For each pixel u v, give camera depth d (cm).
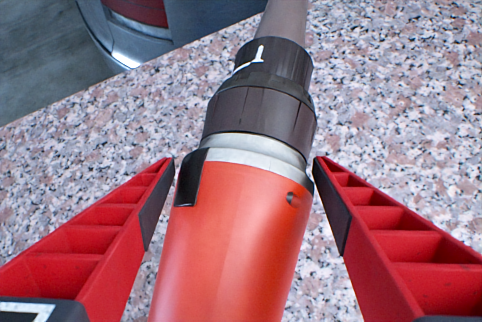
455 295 7.5
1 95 206.1
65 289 8.8
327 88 60.9
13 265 8.1
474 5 61.8
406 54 60.6
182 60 69.2
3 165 68.0
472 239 48.1
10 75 211.0
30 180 65.5
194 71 67.7
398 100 57.7
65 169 64.9
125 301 9.3
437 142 53.9
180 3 83.5
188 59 69.0
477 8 61.4
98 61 201.2
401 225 9.8
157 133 64.0
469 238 48.2
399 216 9.8
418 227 9.1
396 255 8.8
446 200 50.6
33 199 63.8
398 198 52.0
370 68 60.8
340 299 48.5
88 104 69.6
